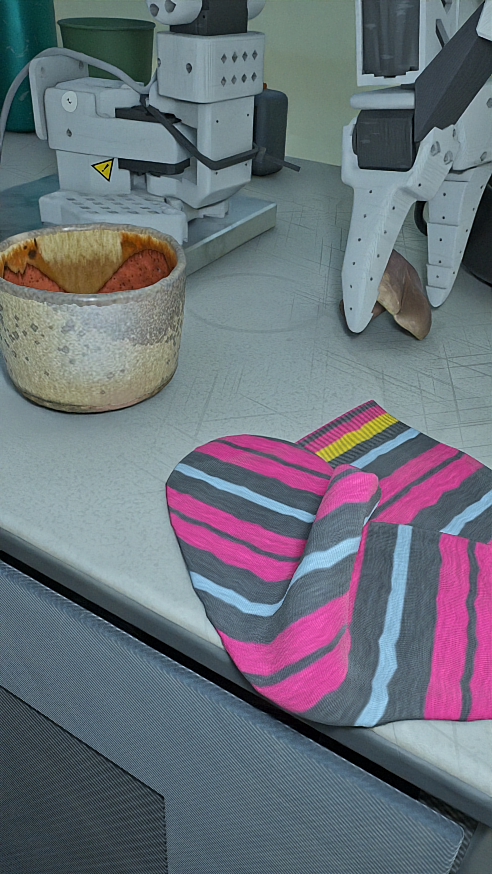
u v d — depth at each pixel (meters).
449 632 0.200
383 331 0.360
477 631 0.200
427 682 0.186
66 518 0.236
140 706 0.240
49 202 0.410
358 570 0.218
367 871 0.211
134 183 0.441
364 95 0.299
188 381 0.312
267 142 0.568
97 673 0.245
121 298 0.250
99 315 0.251
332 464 0.263
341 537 0.181
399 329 0.363
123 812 0.290
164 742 0.243
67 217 0.405
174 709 0.228
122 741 0.260
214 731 0.221
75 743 0.283
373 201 0.303
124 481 0.253
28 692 0.287
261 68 0.373
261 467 0.257
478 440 0.284
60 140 0.410
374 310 0.350
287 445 0.267
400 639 0.198
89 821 0.316
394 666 0.190
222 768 0.229
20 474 0.254
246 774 0.223
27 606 0.250
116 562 0.221
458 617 0.204
